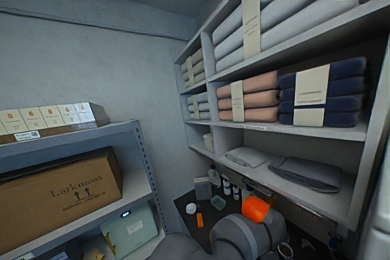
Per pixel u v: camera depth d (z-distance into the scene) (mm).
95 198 599
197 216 1010
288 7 345
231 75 623
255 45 444
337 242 624
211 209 1071
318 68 323
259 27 417
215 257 277
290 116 413
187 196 1272
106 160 604
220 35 572
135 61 901
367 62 308
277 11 367
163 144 1110
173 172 1207
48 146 447
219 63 623
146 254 747
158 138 1077
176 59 970
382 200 128
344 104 300
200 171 1394
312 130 354
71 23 705
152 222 801
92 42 764
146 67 946
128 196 679
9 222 457
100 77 808
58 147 749
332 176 440
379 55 390
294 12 348
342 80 300
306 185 471
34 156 701
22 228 477
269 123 504
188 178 1317
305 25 325
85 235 888
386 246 116
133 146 977
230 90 613
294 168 519
